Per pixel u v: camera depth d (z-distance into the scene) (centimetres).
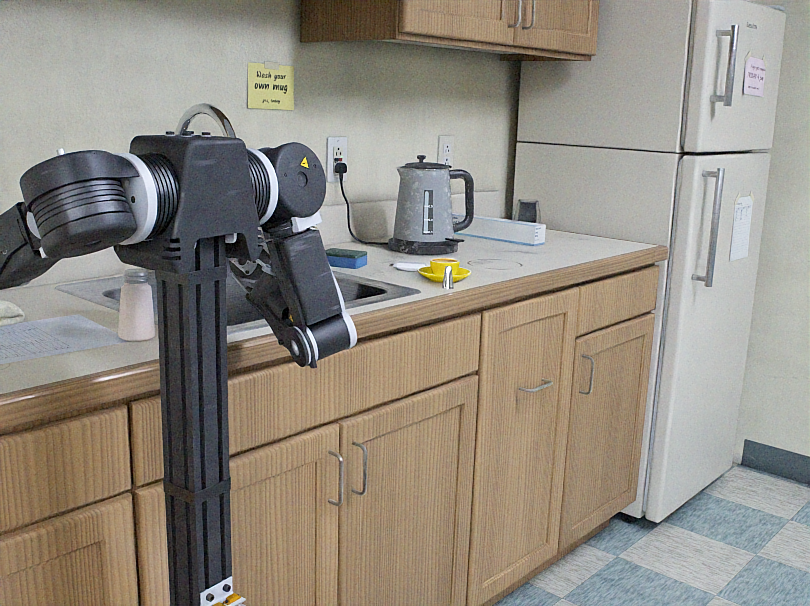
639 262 232.2
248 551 145.8
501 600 228.2
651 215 250.7
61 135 169.1
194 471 108.3
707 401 276.8
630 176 253.2
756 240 285.1
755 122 266.6
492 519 202.9
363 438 161.9
